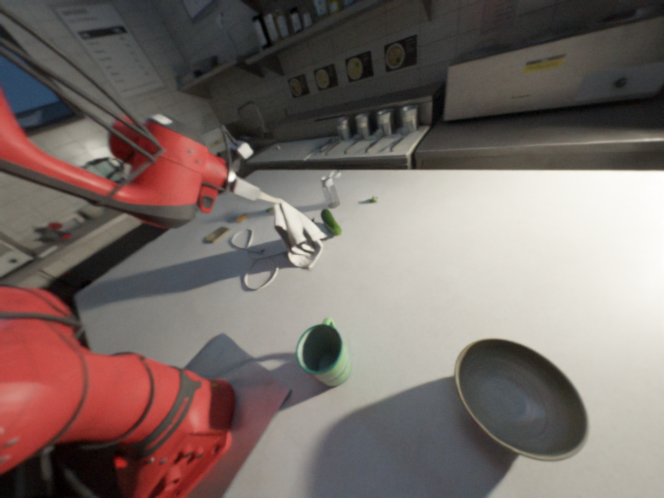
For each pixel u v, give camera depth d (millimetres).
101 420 255
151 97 2130
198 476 366
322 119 1537
